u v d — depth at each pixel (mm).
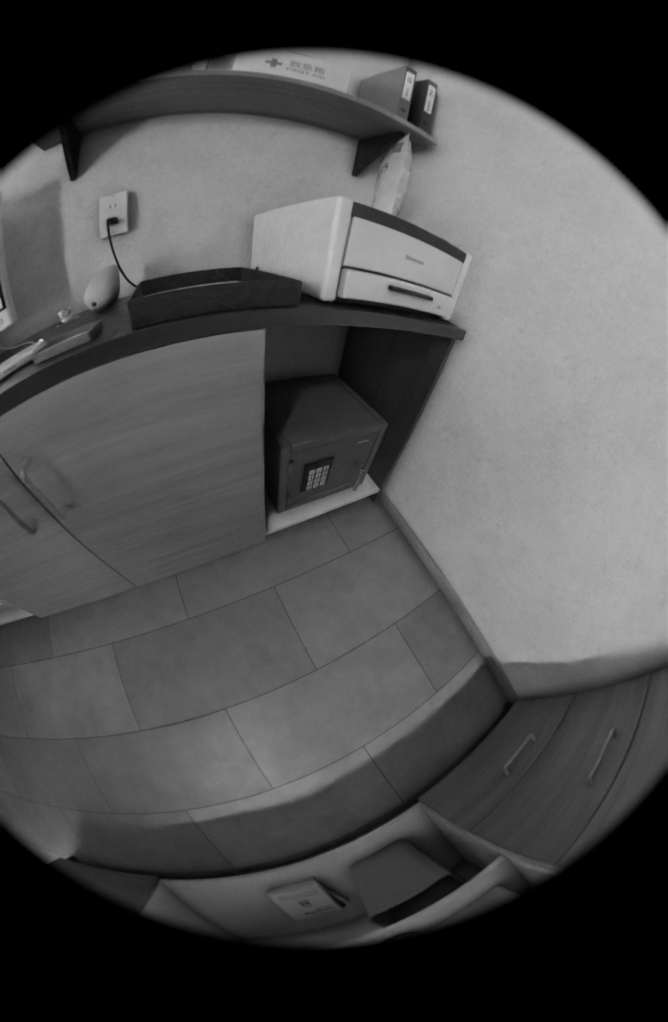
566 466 372
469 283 399
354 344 819
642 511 207
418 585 859
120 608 658
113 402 268
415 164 244
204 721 513
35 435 216
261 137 169
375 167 303
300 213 257
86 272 293
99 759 321
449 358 560
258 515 675
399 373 698
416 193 325
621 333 150
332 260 274
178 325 242
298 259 325
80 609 612
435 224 360
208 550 690
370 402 867
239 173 259
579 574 370
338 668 667
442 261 317
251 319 283
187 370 297
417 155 212
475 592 711
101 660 538
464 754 472
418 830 254
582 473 338
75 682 459
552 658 434
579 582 370
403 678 657
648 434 169
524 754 272
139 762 369
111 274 276
